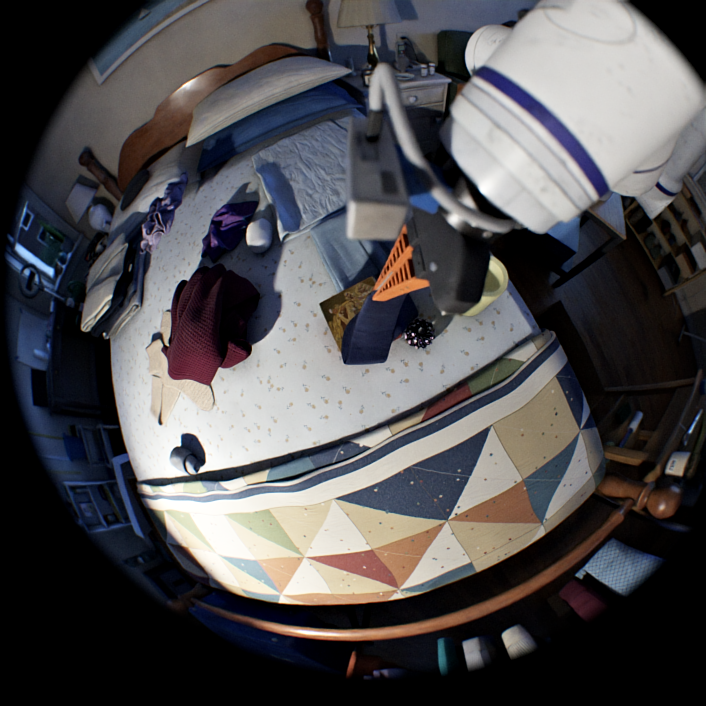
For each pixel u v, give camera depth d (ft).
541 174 0.242
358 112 2.295
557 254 3.037
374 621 1.220
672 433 0.723
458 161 0.315
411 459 1.056
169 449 1.090
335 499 0.980
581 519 1.839
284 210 1.693
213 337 1.112
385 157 0.328
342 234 1.524
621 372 2.764
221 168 2.118
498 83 0.201
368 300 0.914
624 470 2.014
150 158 2.019
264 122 1.879
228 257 1.623
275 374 1.305
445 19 2.046
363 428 1.185
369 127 0.321
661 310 3.015
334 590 0.646
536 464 0.967
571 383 1.123
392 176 0.308
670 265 2.751
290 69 1.555
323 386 1.274
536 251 3.116
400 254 0.694
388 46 2.528
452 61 2.753
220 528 0.823
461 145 0.300
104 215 1.787
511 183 0.281
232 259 1.614
